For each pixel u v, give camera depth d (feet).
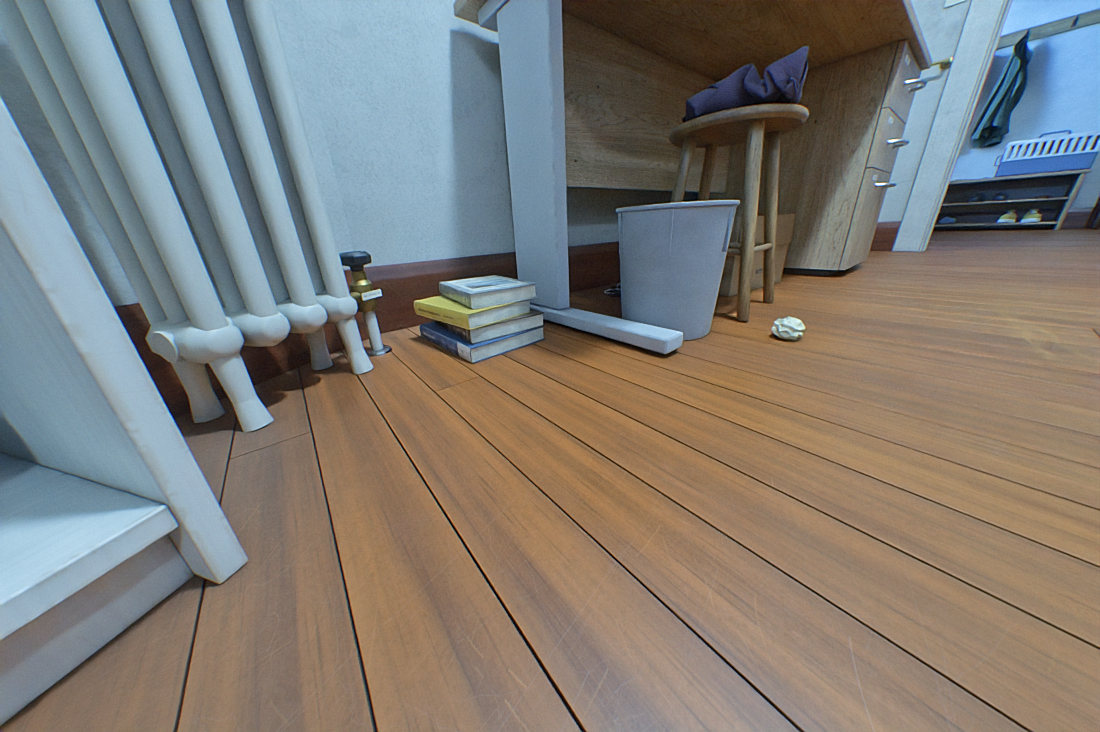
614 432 1.308
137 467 0.689
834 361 1.827
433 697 0.589
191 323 1.296
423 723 0.558
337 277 1.810
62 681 0.637
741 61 3.530
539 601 0.731
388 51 2.396
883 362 1.785
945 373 1.633
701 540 0.850
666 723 0.544
